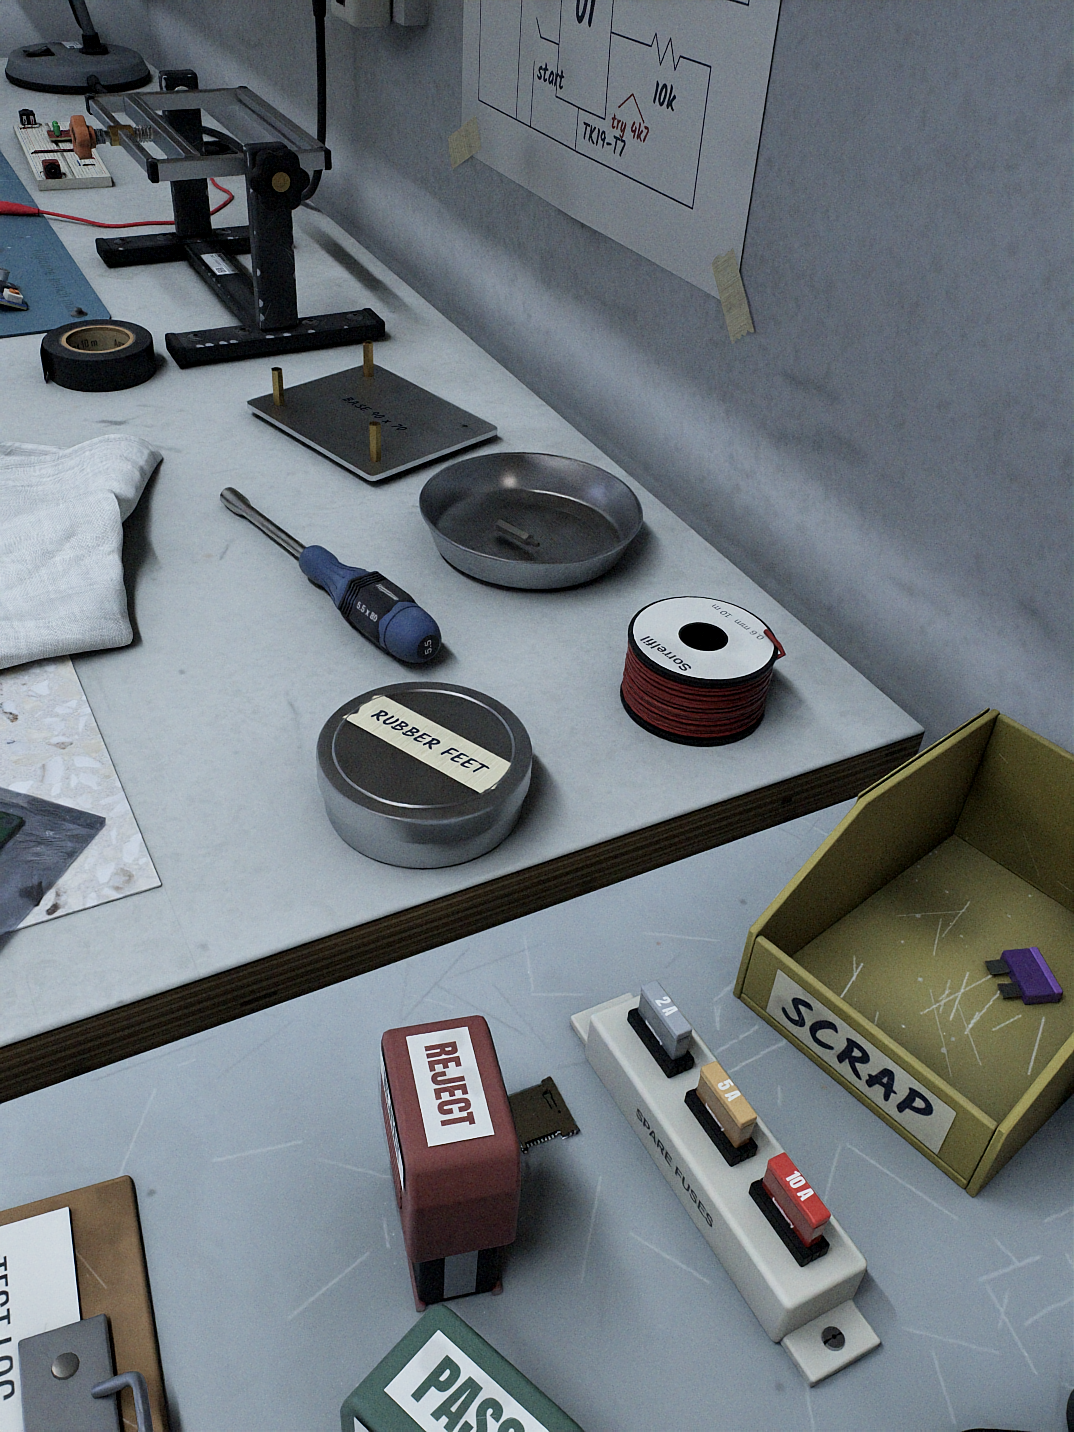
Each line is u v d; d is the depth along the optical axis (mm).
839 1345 307
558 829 450
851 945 411
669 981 399
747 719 493
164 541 584
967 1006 394
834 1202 342
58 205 947
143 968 389
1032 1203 346
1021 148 427
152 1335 300
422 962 398
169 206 962
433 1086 289
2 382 704
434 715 455
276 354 759
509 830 443
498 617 554
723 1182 323
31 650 492
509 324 792
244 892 417
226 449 659
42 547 534
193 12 1213
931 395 491
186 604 545
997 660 495
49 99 1182
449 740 444
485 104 746
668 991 396
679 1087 345
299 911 412
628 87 613
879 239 495
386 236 931
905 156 473
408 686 468
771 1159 310
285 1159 341
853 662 574
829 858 385
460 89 772
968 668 510
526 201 734
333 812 435
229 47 1143
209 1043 369
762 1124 337
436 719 454
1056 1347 315
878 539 539
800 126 518
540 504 631
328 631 537
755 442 598
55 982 383
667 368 648
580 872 453
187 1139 344
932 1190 347
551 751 484
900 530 525
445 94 791
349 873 426
